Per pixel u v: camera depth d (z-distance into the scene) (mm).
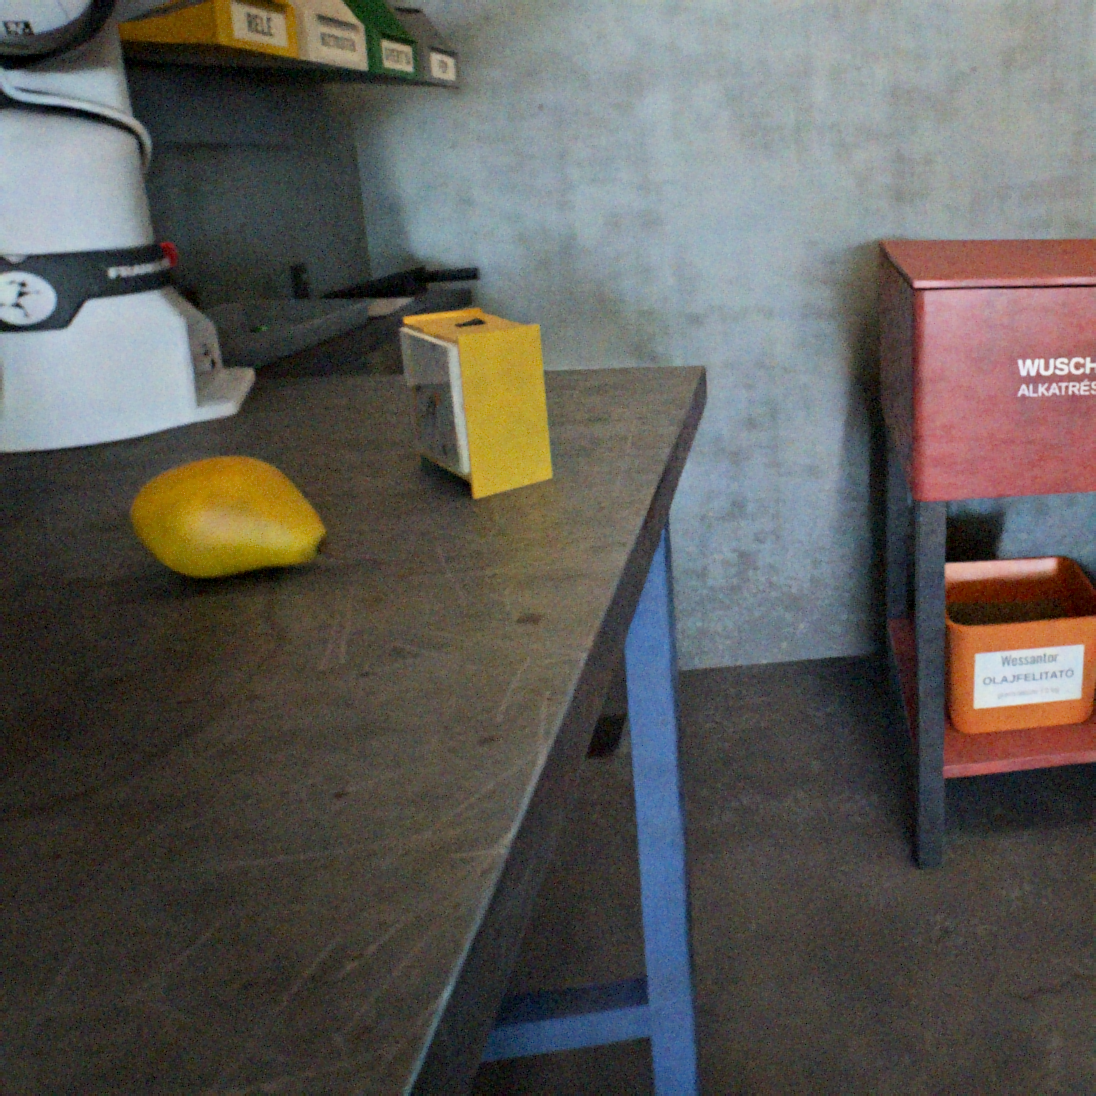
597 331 1792
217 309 1196
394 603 439
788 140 1783
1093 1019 1182
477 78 1667
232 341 1148
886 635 2030
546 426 598
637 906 1352
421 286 1534
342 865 279
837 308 1865
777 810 1550
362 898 267
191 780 316
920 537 1312
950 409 1271
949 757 1417
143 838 289
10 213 630
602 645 424
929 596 1333
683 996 982
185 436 685
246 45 920
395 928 257
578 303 1776
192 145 1205
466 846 287
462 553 493
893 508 1786
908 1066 1119
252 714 352
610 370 898
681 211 1775
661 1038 988
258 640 405
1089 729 1488
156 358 697
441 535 515
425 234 1704
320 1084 214
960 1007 1197
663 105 1731
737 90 1748
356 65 1150
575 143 1717
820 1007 1195
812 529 1951
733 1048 1140
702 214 1783
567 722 359
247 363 984
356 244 1647
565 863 1432
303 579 462
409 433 697
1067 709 1491
